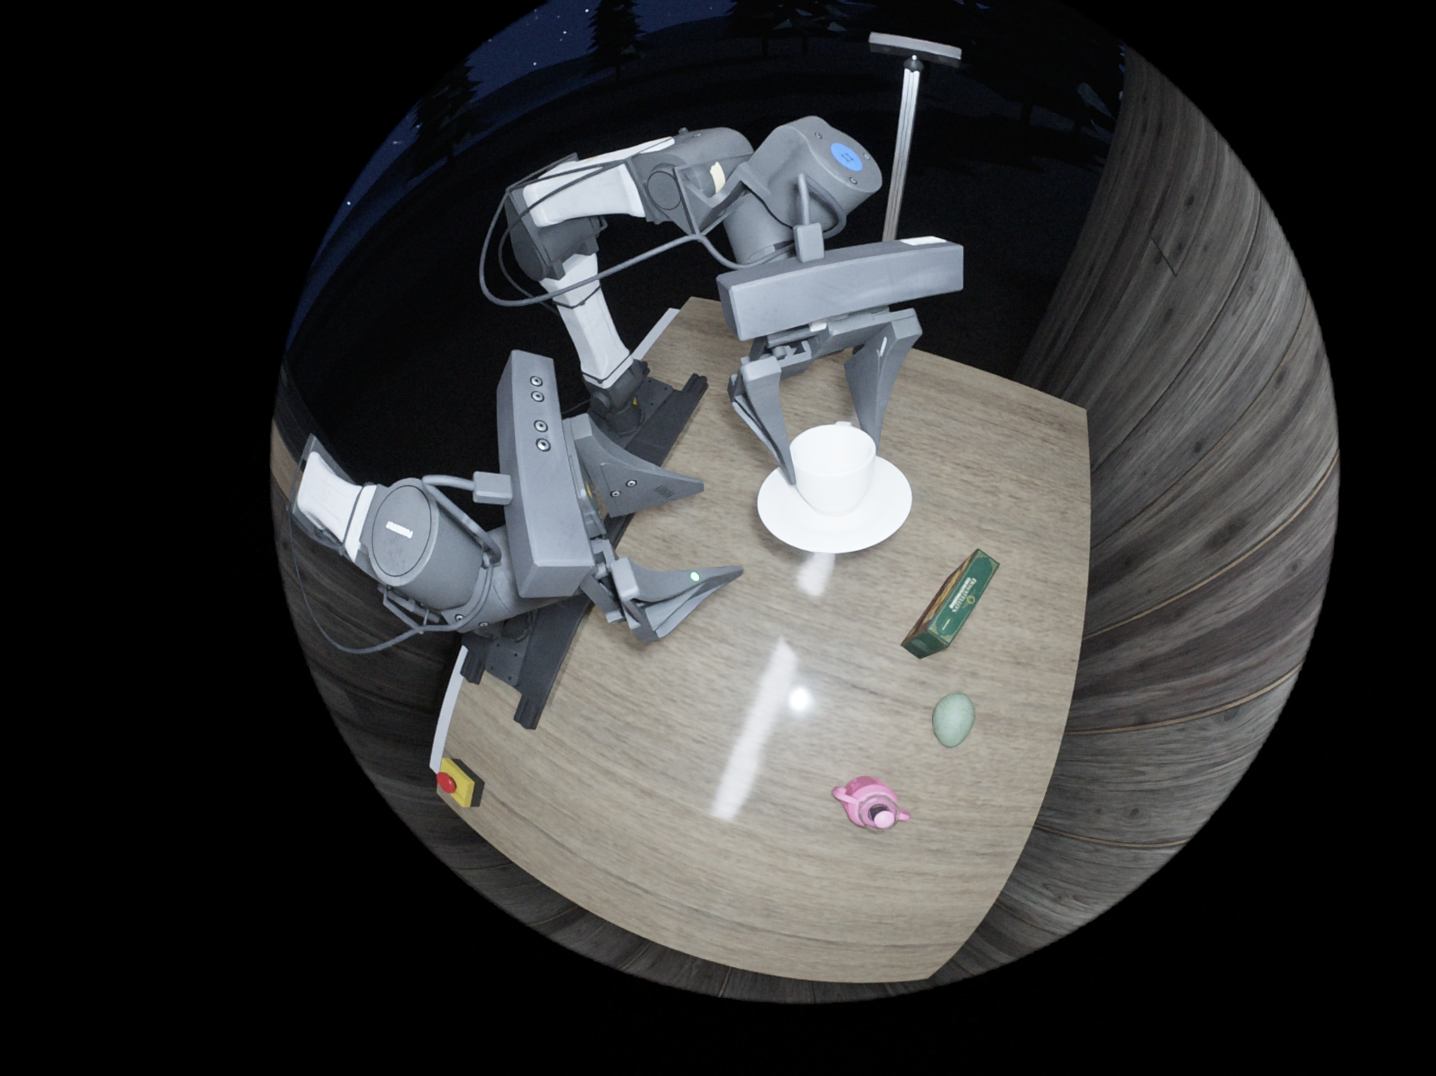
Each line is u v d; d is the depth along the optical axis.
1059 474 0.735
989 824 0.430
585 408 1.766
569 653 0.554
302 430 0.703
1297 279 0.144
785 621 0.600
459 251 2.787
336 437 1.684
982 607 0.611
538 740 0.475
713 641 0.581
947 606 0.485
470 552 0.179
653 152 0.231
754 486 0.710
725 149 0.245
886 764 0.493
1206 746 0.227
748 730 0.517
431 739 0.803
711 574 0.272
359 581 0.712
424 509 0.149
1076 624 0.589
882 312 0.260
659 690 0.539
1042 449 0.762
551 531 0.144
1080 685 0.608
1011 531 0.675
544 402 0.181
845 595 0.621
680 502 0.691
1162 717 0.352
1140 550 0.578
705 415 0.781
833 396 0.809
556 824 0.401
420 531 0.144
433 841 0.260
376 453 1.622
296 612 0.322
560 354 1.946
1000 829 0.423
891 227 0.624
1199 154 0.324
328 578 0.559
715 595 0.616
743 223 0.265
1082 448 0.768
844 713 0.533
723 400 0.799
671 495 0.326
